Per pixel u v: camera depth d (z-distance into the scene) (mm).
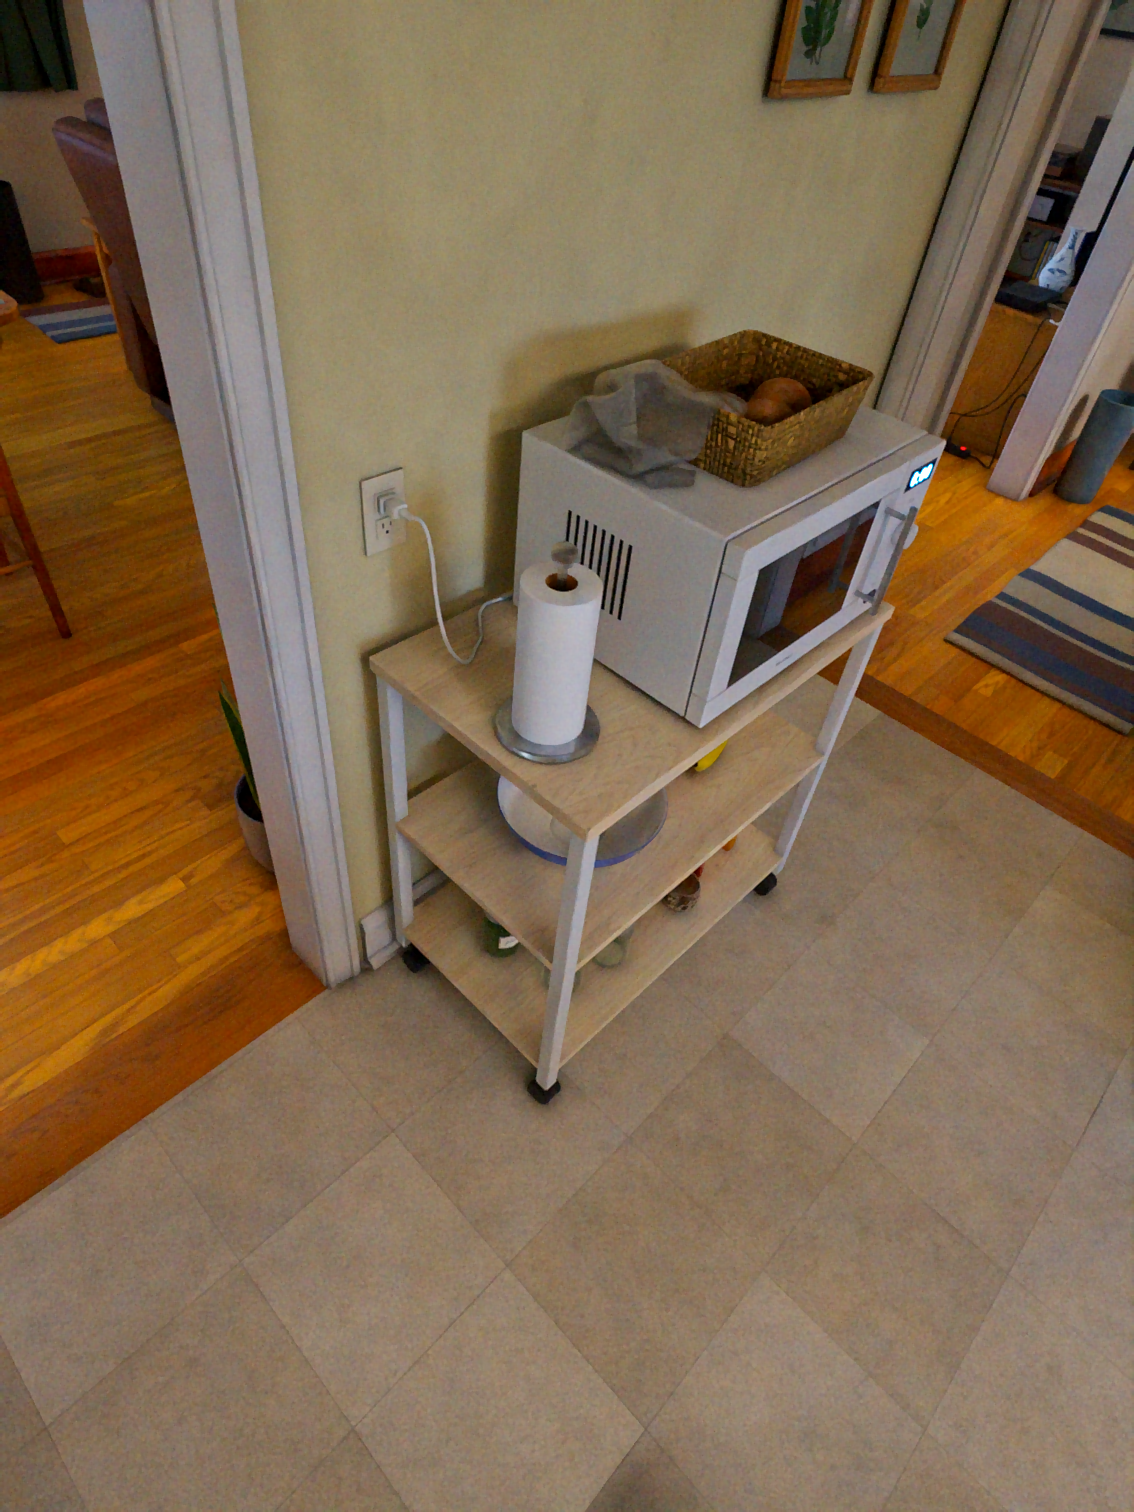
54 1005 1713
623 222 1260
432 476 1257
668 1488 1272
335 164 923
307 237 943
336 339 1032
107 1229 1444
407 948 1877
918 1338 1438
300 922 1703
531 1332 1395
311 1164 1546
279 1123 1591
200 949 1830
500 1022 1621
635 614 1218
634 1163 1598
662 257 1357
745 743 1758
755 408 1204
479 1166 1569
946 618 3003
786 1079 1742
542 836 1506
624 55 1109
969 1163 1654
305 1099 1627
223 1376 1318
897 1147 1664
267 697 1274
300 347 1005
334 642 1293
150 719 2302
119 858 1976
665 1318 1425
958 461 3943
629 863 1508
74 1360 1315
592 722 1224
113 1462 1236
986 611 3039
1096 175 4544
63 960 1784
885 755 2466
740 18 1213
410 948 1817
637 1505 1255
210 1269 1416
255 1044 1694
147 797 2111
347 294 1012
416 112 955
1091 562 3368
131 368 3825
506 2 962
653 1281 1463
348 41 868
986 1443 1345
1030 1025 1881
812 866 2147
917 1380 1396
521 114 1049
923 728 2559
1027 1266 1533
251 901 1926
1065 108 2052
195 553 2871
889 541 1384
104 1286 1386
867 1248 1530
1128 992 1966
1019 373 3784
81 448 3300
